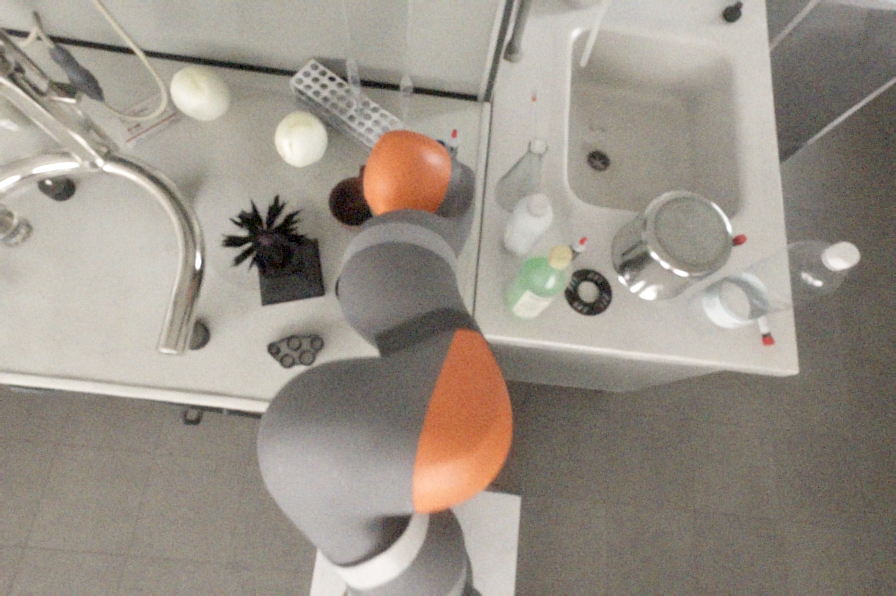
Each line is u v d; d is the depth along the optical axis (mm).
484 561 1018
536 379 1674
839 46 1511
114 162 910
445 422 378
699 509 1792
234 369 931
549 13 1218
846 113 1773
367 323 502
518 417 1835
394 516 466
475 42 972
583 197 1311
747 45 1235
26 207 987
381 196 636
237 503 1686
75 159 906
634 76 1355
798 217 2157
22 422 1707
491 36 945
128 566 1612
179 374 921
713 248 911
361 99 1024
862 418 1930
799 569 1762
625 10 1238
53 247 969
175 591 1603
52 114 785
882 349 2015
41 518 1632
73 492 1659
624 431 1849
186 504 1674
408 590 463
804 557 1774
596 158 1359
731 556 1756
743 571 1746
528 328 994
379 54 1029
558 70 1171
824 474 1860
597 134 1368
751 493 1821
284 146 978
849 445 1897
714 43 1233
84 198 1001
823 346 2000
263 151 1058
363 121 1011
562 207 1073
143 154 1036
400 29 960
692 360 1004
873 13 1400
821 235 2140
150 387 910
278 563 1646
